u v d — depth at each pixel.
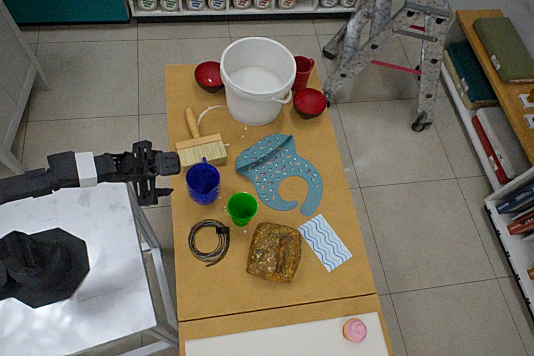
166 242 1.909
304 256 1.120
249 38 1.213
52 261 0.949
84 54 2.373
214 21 2.608
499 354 1.837
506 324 1.905
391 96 2.482
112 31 2.479
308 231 1.155
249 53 1.261
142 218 1.429
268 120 1.289
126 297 1.008
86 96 2.239
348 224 1.180
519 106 2.035
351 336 0.994
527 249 1.989
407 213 2.120
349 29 2.295
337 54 2.596
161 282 1.687
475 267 2.021
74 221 1.082
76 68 2.320
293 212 1.178
